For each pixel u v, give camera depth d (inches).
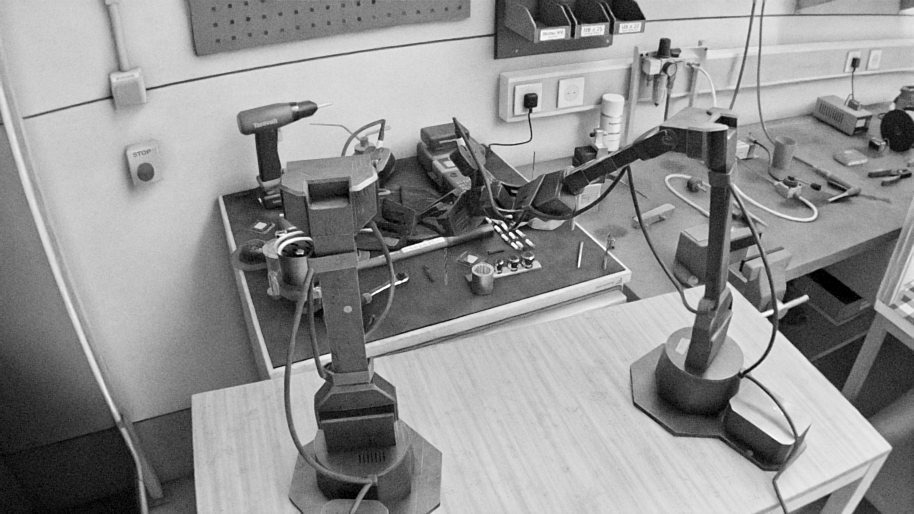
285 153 66.44
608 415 39.31
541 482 35.28
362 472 31.79
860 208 72.17
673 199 72.63
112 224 61.96
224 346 75.35
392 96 68.19
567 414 39.40
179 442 79.75
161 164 61.23
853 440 36.93
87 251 62.10
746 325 46.17
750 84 86.20
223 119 61.73
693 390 37.80
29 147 52.75
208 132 61.73
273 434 37.73
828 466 35.42
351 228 26.09
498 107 74.28
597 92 76.26
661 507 33.75
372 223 32.03
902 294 64.56
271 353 45.79
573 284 52.89
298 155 67.18
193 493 80.96
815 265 63.76
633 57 75.06
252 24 57.42
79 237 60.98
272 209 62.20
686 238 59.60
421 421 38.89
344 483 31.86
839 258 65.42
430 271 54.11
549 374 42.23
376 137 69.92
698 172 78.31
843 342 95.29
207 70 58.56
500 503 34.15
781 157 78.80
